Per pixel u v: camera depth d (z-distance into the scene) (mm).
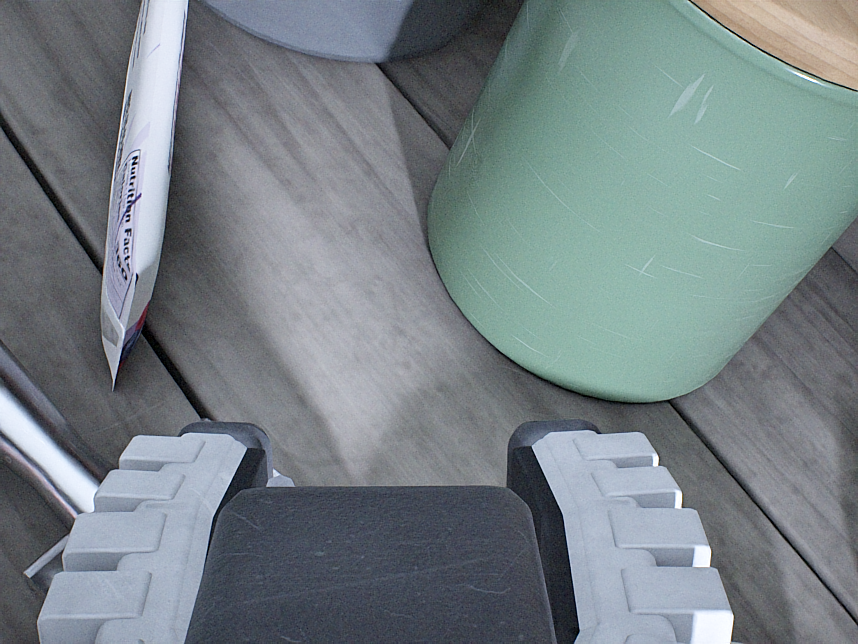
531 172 325
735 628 336
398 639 72
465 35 452
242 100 394
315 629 73
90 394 313
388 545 83
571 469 169
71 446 278
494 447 346
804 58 265
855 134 282
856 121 278
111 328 308
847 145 285
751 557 353
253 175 376
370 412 339
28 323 319
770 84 272
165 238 351
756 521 361
